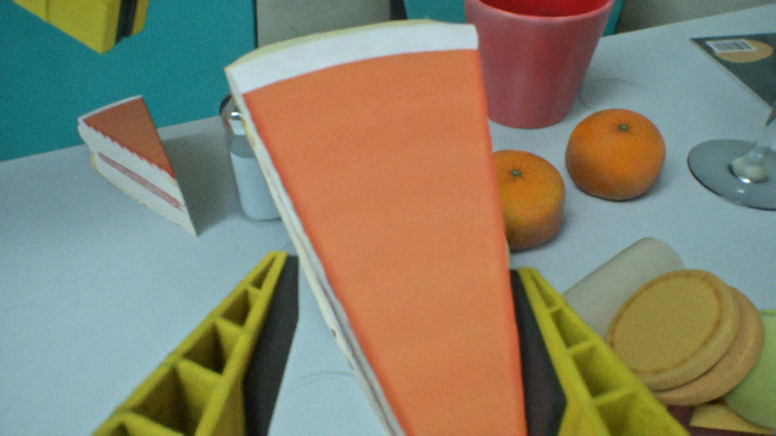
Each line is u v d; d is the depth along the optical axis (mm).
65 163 409
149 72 749
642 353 231
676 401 218
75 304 310
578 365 75
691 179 379
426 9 836
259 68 91
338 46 93
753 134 417
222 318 75
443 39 95
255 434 70
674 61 505
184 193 380
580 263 324
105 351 286
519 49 371
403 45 94
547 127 429
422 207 85
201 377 64
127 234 351
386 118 90
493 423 76
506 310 81
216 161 406
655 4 1123
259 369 69
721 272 316
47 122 729
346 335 101
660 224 347
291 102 89
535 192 306
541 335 79
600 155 341
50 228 357
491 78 403
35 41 678
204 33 750
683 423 216
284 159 86
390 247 83
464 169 88
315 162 86
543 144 413
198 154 413
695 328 218
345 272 81
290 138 87
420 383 77
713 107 446
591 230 344
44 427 255
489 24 372
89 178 395
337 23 1750
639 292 258
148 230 353
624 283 271
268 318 79
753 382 217
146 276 324
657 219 350
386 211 84
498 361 79
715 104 449
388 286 81
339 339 127
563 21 351
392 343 78
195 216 362
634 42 535
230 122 306
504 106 414
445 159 88
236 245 341
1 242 348
